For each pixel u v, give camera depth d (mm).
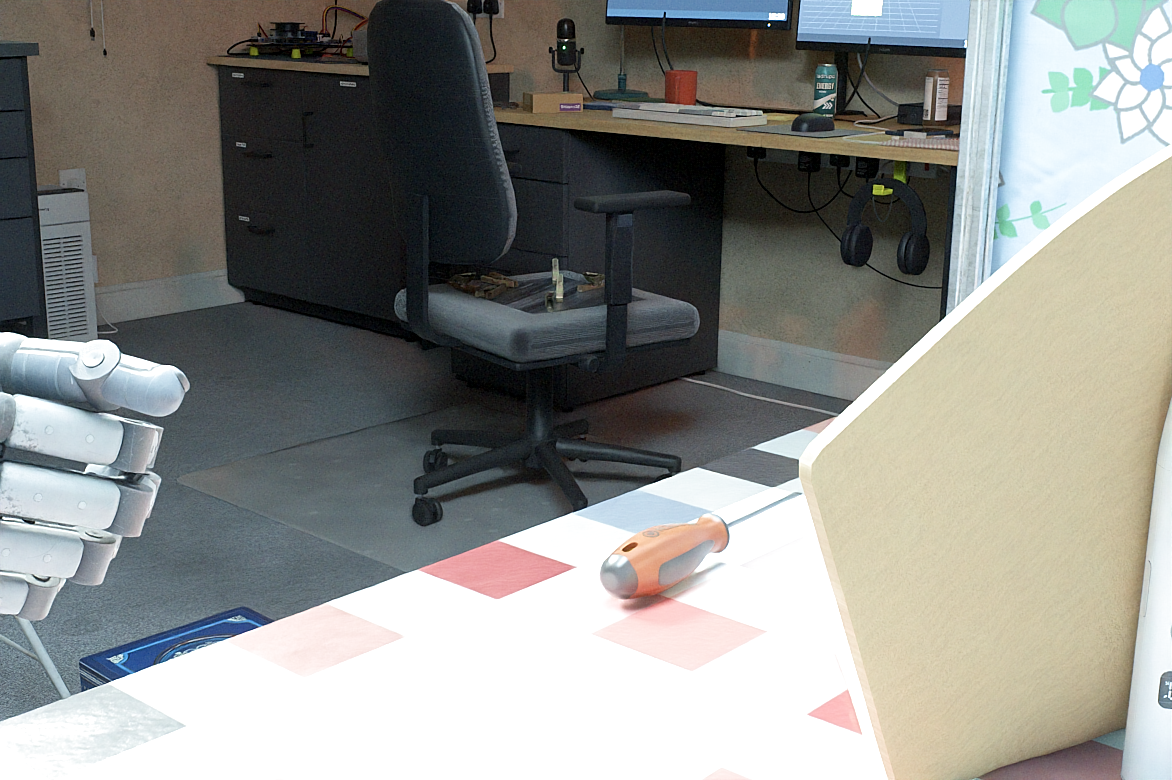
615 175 3814
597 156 3751
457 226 2840
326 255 4698
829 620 612
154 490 444
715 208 4147
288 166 4747
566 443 3173
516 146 3765
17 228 3798
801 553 684
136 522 425
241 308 5055
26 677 2350
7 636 2496
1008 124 978
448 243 2870
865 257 3184
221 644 581
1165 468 458
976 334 394
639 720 525
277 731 514
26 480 404
